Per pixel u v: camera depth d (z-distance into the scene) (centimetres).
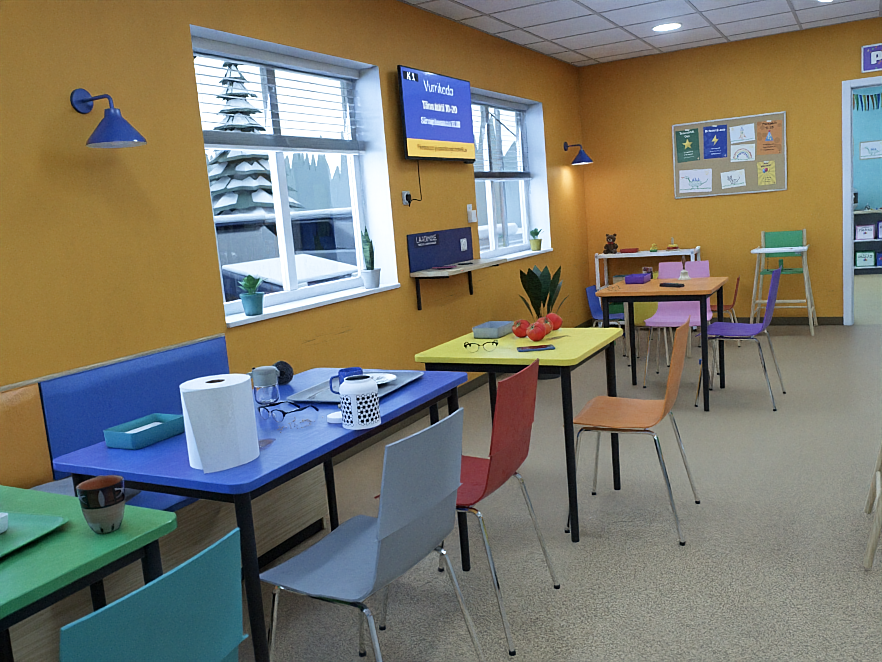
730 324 504.2
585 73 784.7
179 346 327.7
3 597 132.4
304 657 242.0
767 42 703.4
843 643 226.1
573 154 774.7
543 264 703.0
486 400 544.3
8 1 266.6
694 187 752.2
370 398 219.0
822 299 717.1
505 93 630.3
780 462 376.5
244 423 195.4
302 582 192.9
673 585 267.5
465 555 289.4
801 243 699.2
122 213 307.1
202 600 125.8
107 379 292.1
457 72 556.9
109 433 219.5
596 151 792.5
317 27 415.8
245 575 189.0
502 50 625.2
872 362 562.0
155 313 321.2
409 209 498.5
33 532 160.3
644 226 782.3
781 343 654.5
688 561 283.9
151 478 193.7
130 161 310.5
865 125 1075.9
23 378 271.1
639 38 667.5
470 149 557.3
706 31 663.3
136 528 158.6
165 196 325.9
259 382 254.2
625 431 303.8
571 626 247.1
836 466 365.3
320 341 417.6
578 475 381.6
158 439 222.6
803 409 460.6
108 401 292.7
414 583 284.4
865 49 668.0
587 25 602.6
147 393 308.2
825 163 697.7
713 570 275.7
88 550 149.4
